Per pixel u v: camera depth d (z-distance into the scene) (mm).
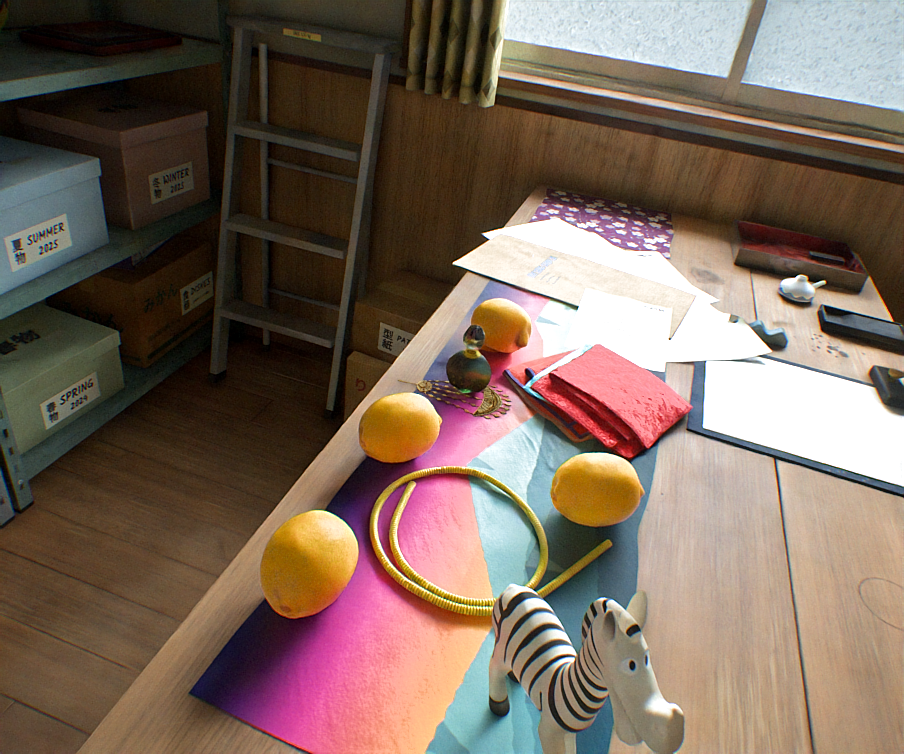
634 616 382
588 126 1602
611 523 672
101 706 1178
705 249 1430
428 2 1565
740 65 1517
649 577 647
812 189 1516
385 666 531
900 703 565
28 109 1599
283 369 2110
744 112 1549
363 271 1929
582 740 503
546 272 1211
